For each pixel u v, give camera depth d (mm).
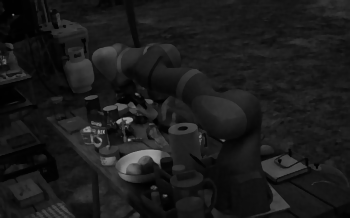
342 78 5693
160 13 9684
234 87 5833
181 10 9704
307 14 8334
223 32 7969
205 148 2719
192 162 2473
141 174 2477
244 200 2154
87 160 2901
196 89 2198
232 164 2177
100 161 2827
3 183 3449
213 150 2784
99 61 2669
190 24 8662
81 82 6201
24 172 4276
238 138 2213
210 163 2501
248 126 2131
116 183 2593
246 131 2148
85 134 3014
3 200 3249
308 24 7793
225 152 2216
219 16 8921
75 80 6188
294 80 5804
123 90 2791
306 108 5090
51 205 3128
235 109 2089
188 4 10110
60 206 3094
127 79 2755
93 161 2837
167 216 2220
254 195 2158
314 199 2263
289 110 5100
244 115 2099
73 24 7383
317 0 9123
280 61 6444
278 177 2413
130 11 5306
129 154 2694
